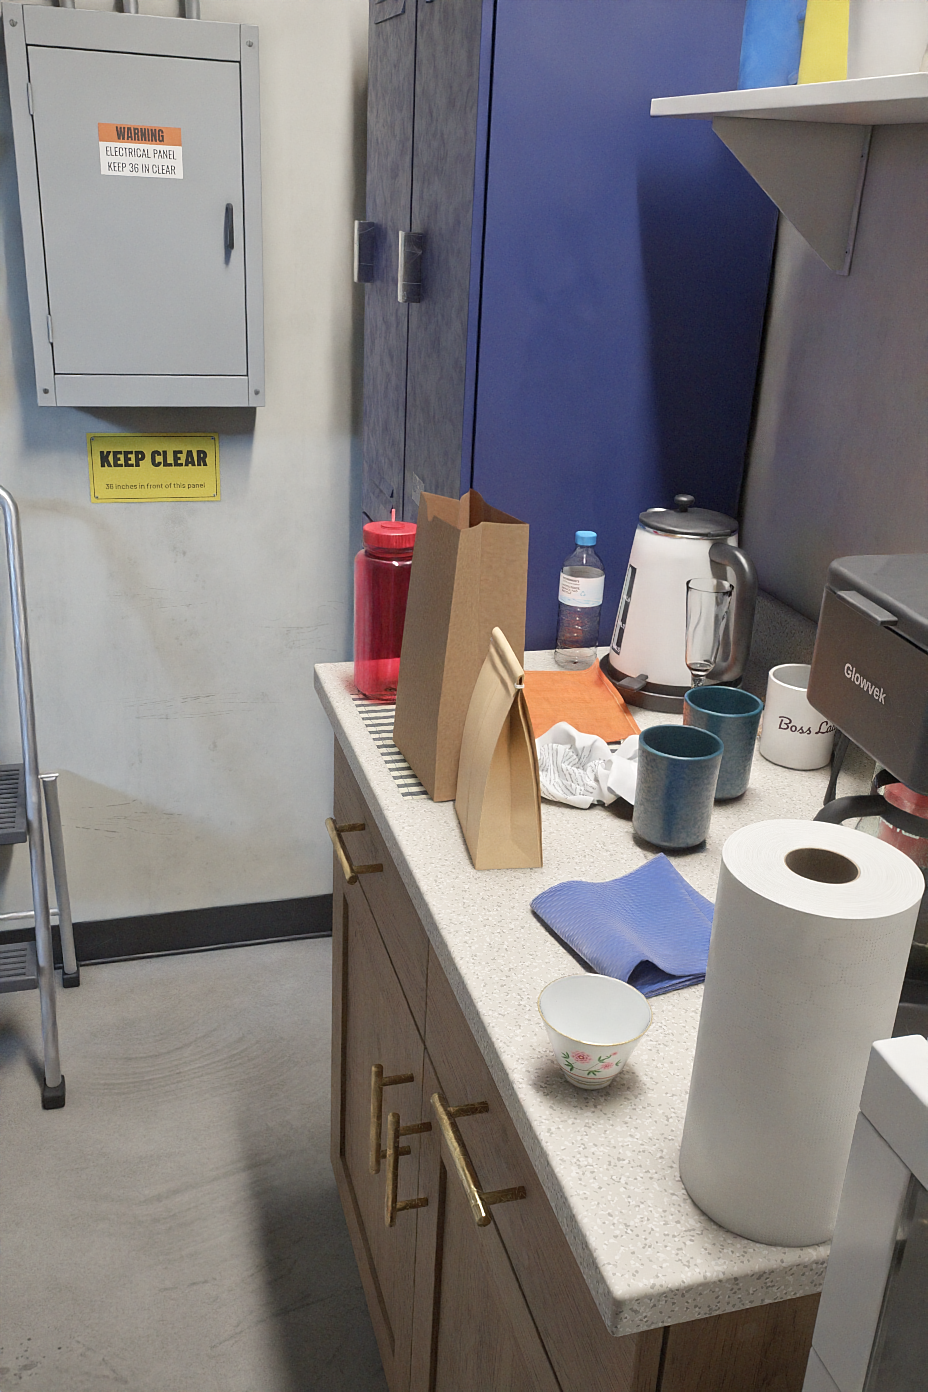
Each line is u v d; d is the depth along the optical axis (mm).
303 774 2480
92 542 2191
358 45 2010
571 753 1302
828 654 940
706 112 1301
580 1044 833
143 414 2132
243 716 2396
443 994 1155
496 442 1571
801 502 1577
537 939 1039
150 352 2008
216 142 1919
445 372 1613
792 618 1574
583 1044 832
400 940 1319
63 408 2093
